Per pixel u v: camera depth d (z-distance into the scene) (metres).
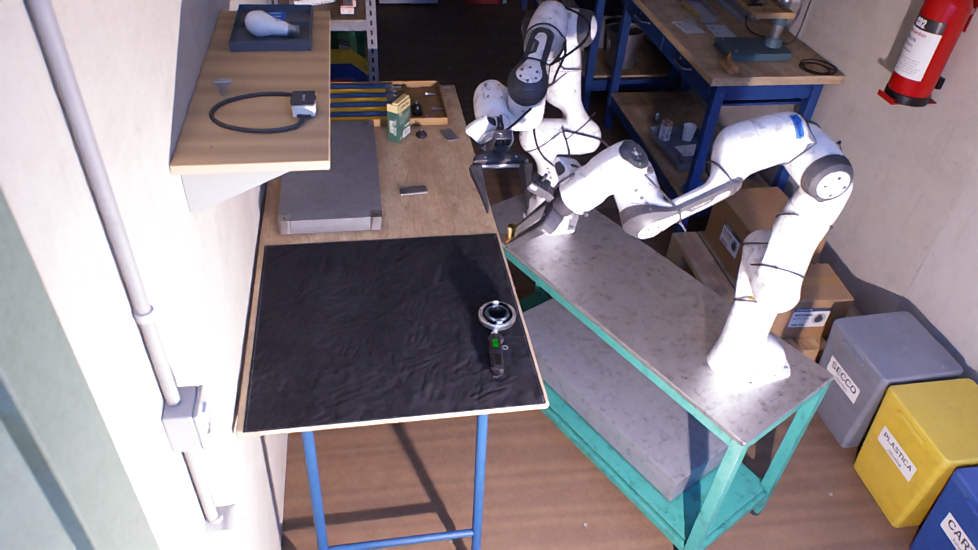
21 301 0.647
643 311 2.124
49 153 0.735
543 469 2.470
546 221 1.528
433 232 2.151
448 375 1.710
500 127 1.714
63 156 0.769
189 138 1.255
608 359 2.548
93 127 0.861
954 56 2.473
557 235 2.394
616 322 2.079
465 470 2.448
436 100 2.822
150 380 1.019
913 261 2.714
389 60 5.030
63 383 0.723
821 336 2.861
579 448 2.412
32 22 0.715
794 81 2.995
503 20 5.762
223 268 1.580
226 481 1.477
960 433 2.186
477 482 1.920
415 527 2.273
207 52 1.536
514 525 2.298
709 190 1.462
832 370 2.608
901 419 2.273
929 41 2.386
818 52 3.194
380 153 2.489
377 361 1.731
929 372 2.382
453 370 1.723
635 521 2.336
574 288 2.187
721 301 2.180
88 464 0.772
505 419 2.628
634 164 1.418
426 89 2.893
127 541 0.875
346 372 1.698
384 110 2.695
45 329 0.690
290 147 1.252
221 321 1.524
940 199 2.570
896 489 2.333
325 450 2.477
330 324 1.820
